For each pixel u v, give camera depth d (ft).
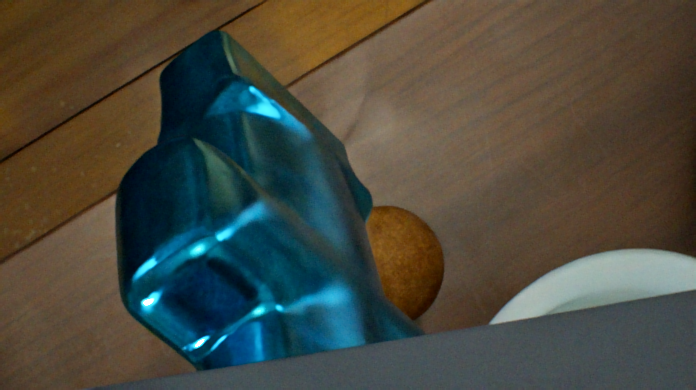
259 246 0.352
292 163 0.411
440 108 1.205
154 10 4.315
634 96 1.223
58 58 4.276
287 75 4.341
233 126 0.413
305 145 0.425
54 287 1.163
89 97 4.277
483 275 1.199
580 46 1.221
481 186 1.204
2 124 4.246
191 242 0.341
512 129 1.210
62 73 4.274
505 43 1.214
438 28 1.210
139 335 1.167
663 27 1.230
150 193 0.361
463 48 1.211
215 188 0.356
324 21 4.364
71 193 4.252
